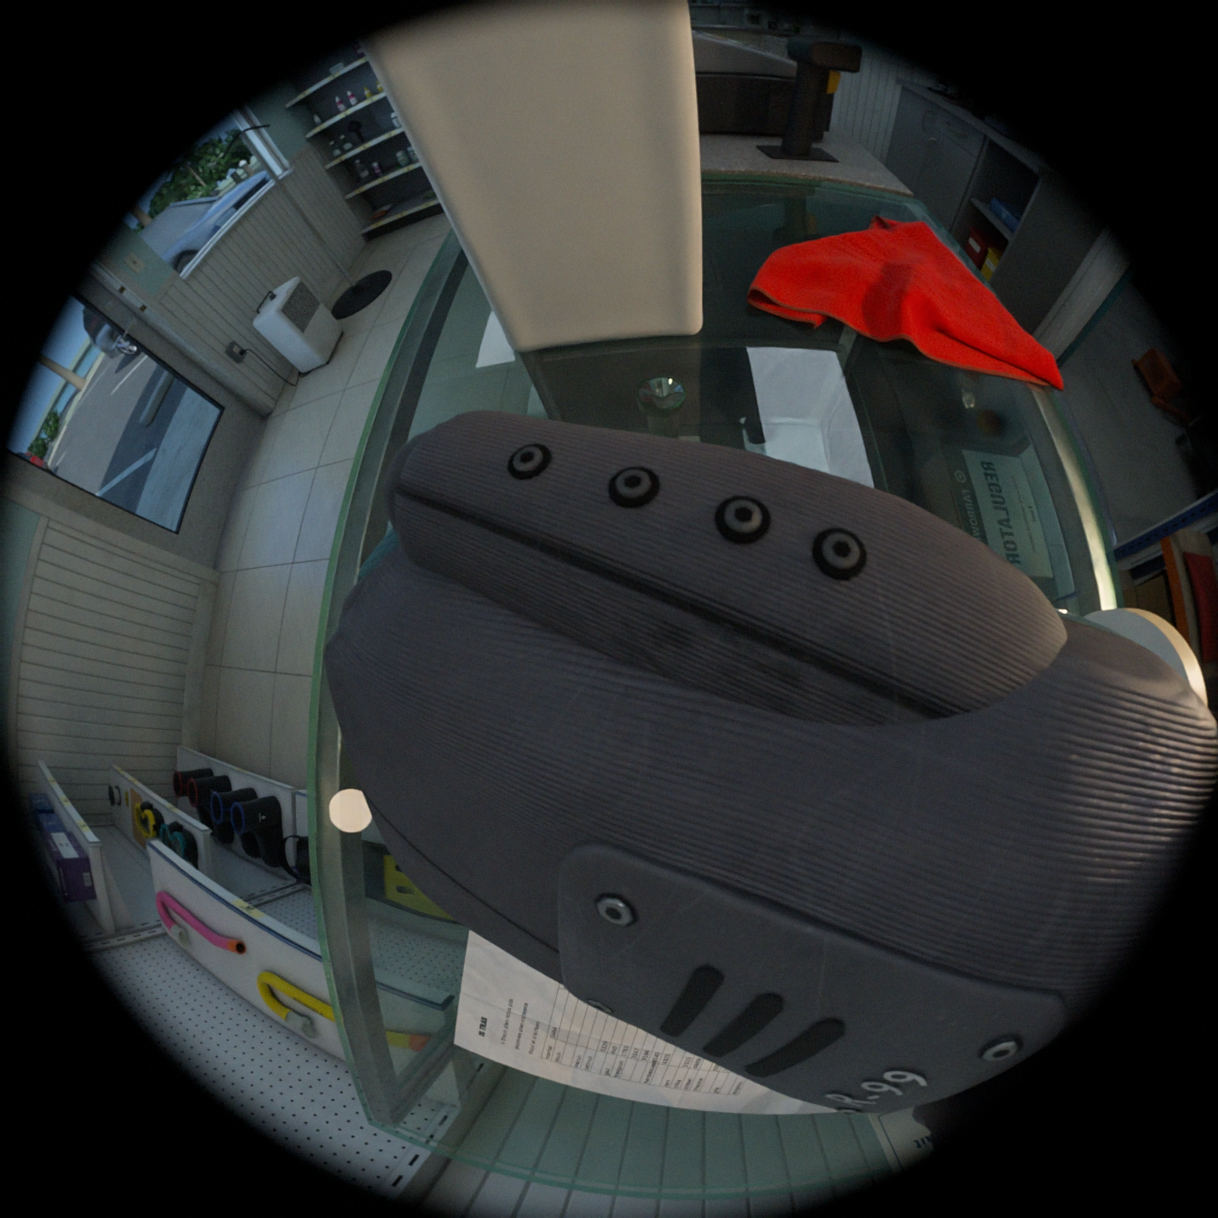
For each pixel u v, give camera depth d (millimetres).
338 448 1570
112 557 960
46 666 638
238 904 489
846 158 325
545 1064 169
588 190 158
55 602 690
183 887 500
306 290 1452
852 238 262
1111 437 1036
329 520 1478
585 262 207
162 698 1203
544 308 243
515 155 134
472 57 75
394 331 1719
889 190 302
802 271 258
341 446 1569
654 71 88
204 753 1357
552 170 145
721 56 238
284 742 1293
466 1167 250
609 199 164
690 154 133
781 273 260
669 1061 161
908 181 1170
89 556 846
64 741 678
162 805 778
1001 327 221
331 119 1108
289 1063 324
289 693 1334
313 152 1310
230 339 1370
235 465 1649
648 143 129
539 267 210
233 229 1094
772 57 223
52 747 615
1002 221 797
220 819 937
